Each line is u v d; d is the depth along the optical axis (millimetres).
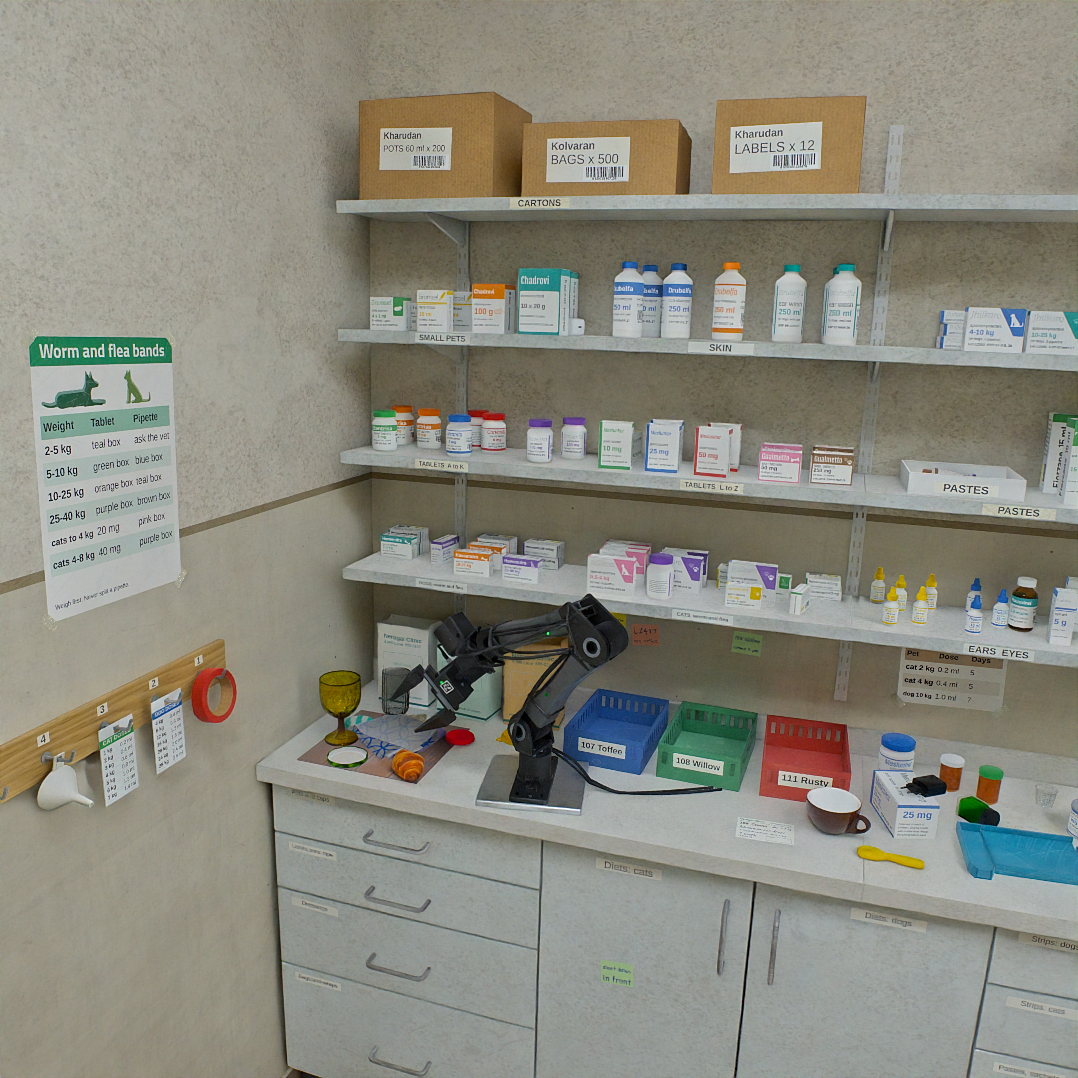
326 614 2148
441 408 2200
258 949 1998
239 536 1804
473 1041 1926
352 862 1929
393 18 2046
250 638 1870
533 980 1846
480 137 1804
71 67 1305
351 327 2132
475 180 1825
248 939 1957
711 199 1674
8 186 1229
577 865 1759
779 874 1604
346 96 2010
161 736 1576
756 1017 1705
